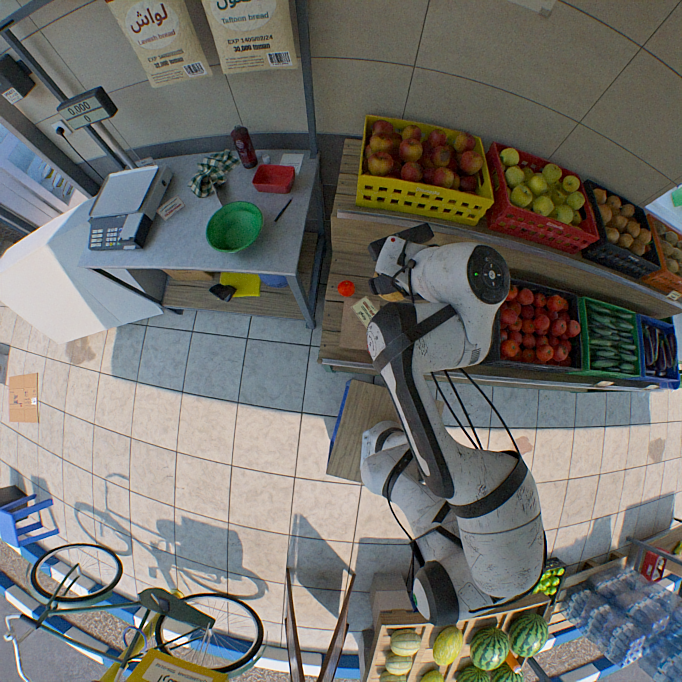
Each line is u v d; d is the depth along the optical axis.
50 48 0.320
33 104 0.474
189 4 0.344
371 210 0.778
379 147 0.657
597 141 0.566
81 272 1.084
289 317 1.441
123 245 0.788
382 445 0.750
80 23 0.294
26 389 1.519
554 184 0.726
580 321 0.826
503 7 0.308
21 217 1.200
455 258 0.291
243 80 0.619
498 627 0.898
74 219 0.932
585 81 0.400
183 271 1.337
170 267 0.821
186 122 0.769
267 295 1.456
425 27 0.416
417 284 0.387
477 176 0.731
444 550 0.373
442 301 0.354
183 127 0.791
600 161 0.635
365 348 0.900
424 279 0.362
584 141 0.592
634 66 0.288
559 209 0.643
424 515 0.449
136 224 0.770
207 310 1.465
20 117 0.485
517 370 0.896
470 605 0.242
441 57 0.494
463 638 0.870
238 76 0.602
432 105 0.666
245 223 0.840
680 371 1.225
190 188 0.877
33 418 1.477
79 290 1.173
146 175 0.795
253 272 0.826
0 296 0.953
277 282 1.341
